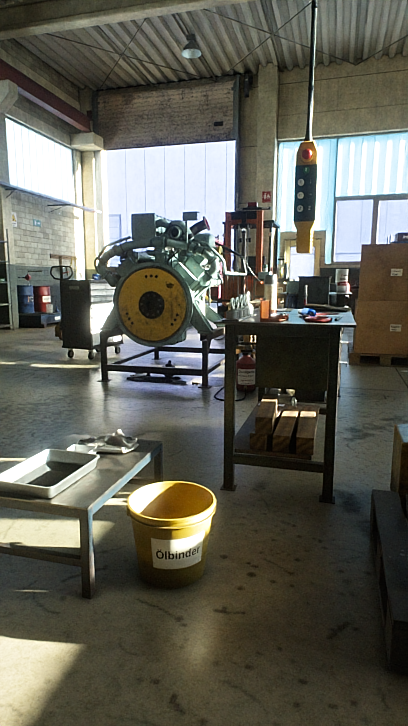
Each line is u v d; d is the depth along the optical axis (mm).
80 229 13137
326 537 1867
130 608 1461
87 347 6052
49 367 5572
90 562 1488
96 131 12858
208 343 4502
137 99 12419
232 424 2232
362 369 5475
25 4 8867
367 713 1112
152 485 1732
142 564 1576
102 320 6203
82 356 6402
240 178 12248
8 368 5504
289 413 2618
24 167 10895
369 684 1191
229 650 1296
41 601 1493
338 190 11758
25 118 10681
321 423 3373
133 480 2108
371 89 11134
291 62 11217
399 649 1215
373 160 11445
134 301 4576
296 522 1982
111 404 3888
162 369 4608
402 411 3694
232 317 2143
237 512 2066
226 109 11860
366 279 5611
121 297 4611
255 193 12207
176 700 1143
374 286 5596
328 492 2160
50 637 1344
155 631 1365
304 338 2575
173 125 12278
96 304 6069
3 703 1137
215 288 14840
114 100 12587
